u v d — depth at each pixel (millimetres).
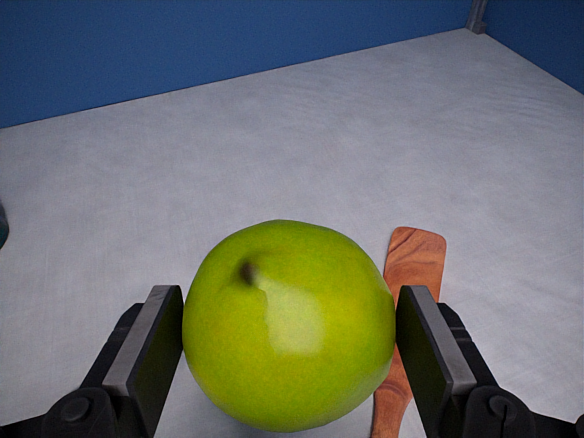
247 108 611
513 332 355
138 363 84
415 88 629
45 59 553
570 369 332
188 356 102
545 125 553
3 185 515
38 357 358
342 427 310
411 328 104
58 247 442
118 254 432
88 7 525
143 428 87
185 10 569
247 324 93
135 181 510
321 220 453
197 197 486
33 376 346
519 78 637
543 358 339
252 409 95
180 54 613
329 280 96
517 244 419
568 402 315
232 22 605
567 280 388
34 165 540
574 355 340
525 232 430
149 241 442
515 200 461
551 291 381
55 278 414
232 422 315
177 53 610
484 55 691
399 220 448
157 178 512
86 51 563
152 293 106
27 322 382
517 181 482
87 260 428
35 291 405
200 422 316
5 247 445
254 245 104
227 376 94
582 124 551
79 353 359
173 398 329
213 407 323
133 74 611
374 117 582
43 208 484
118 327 99
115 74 601
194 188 497
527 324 360
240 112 604
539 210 450
